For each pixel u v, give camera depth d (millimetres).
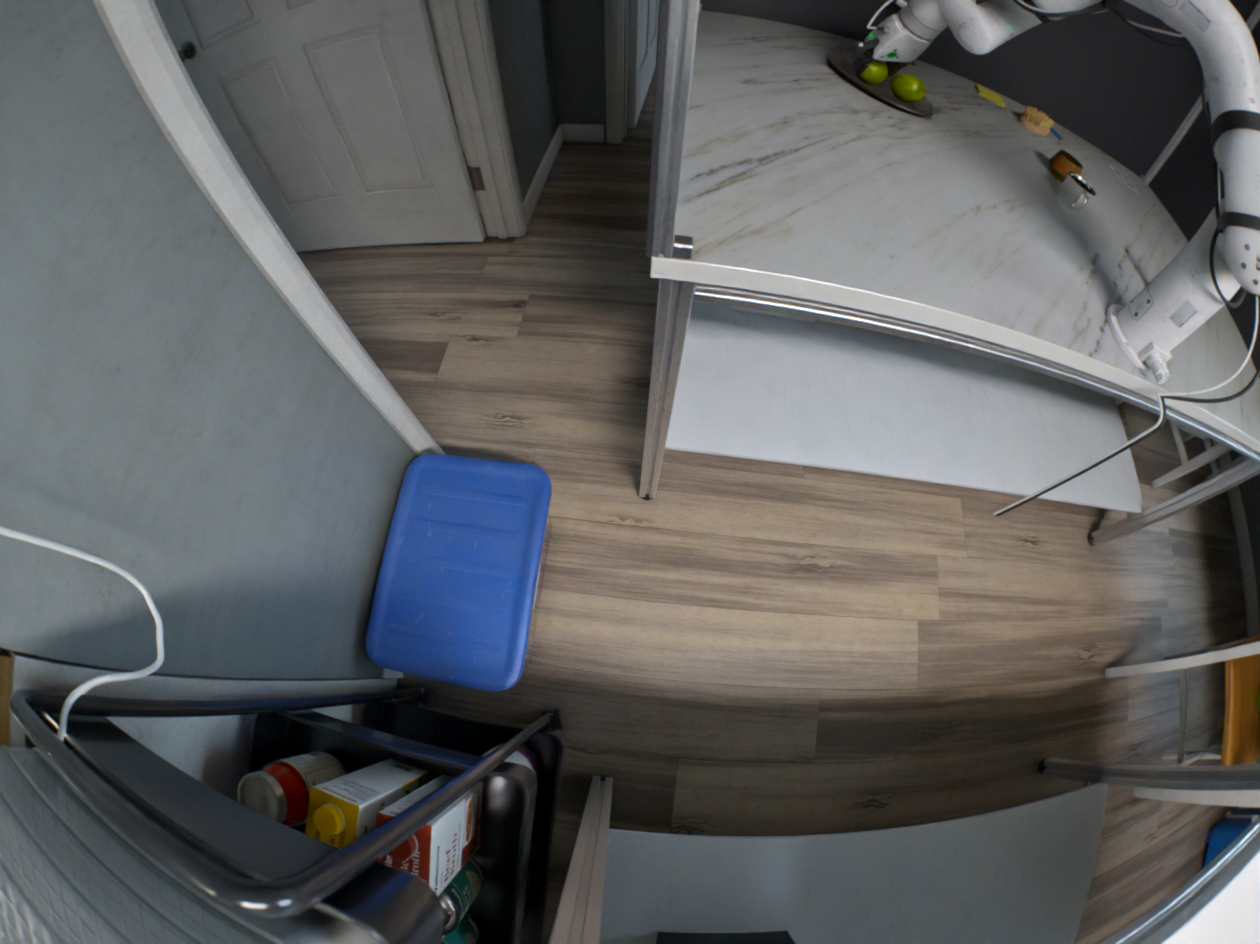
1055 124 765
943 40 705
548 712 938
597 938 307
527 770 529
